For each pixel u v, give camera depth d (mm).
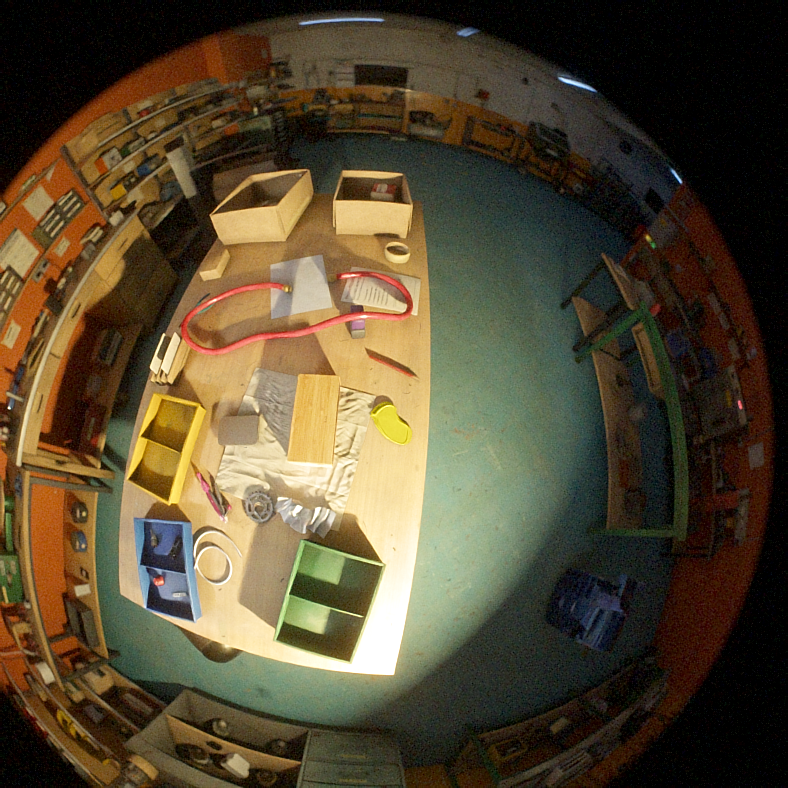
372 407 583
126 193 814
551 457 1392
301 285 663
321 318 637
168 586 495
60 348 767
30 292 549
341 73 1226
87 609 980
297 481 552
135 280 1209
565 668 1038
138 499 544
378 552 521
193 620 448
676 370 660
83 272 762
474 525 1324
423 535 1321
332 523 534
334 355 613
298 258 691
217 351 602
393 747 821
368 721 1053
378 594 502
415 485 549
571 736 601
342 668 462
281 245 709
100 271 869
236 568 514
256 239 707
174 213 1496
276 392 594
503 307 1628
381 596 501
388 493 546
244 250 712
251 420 569
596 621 762
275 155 993
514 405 1464
